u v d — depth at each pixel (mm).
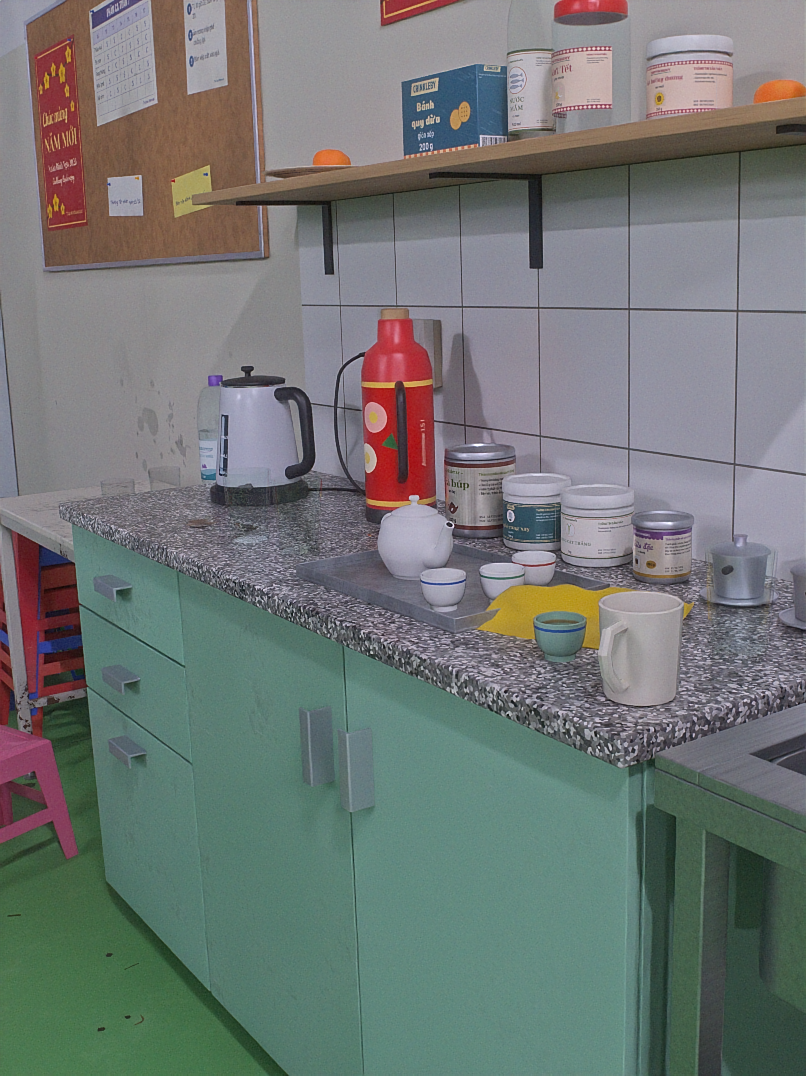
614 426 1812
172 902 2168
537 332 1926
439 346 2139
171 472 3259
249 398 2195
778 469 1570
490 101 1725
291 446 2247
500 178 1821
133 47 3040
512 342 1981
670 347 1696
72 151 3496
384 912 1523
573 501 1674
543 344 1918
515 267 1947
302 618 1547
